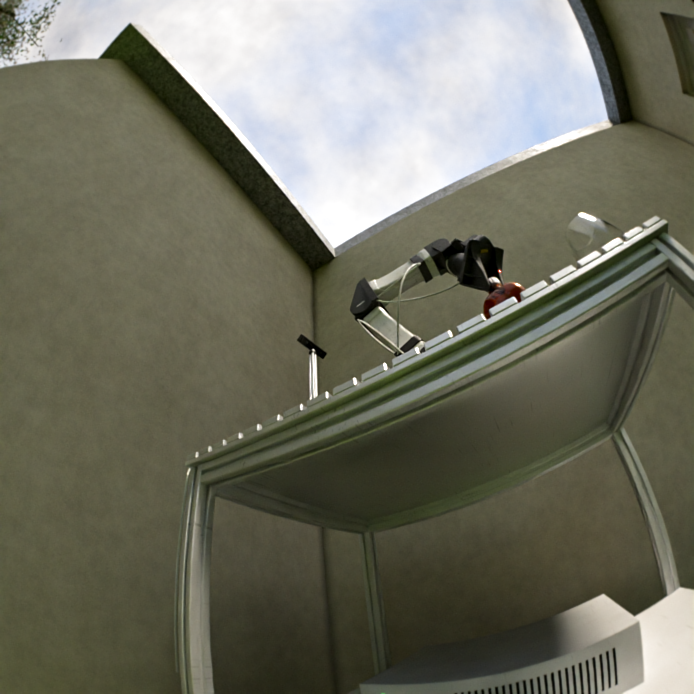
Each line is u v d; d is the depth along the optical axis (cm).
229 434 94.6
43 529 30.9
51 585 25.2
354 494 64.0
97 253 70.4
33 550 26.2
